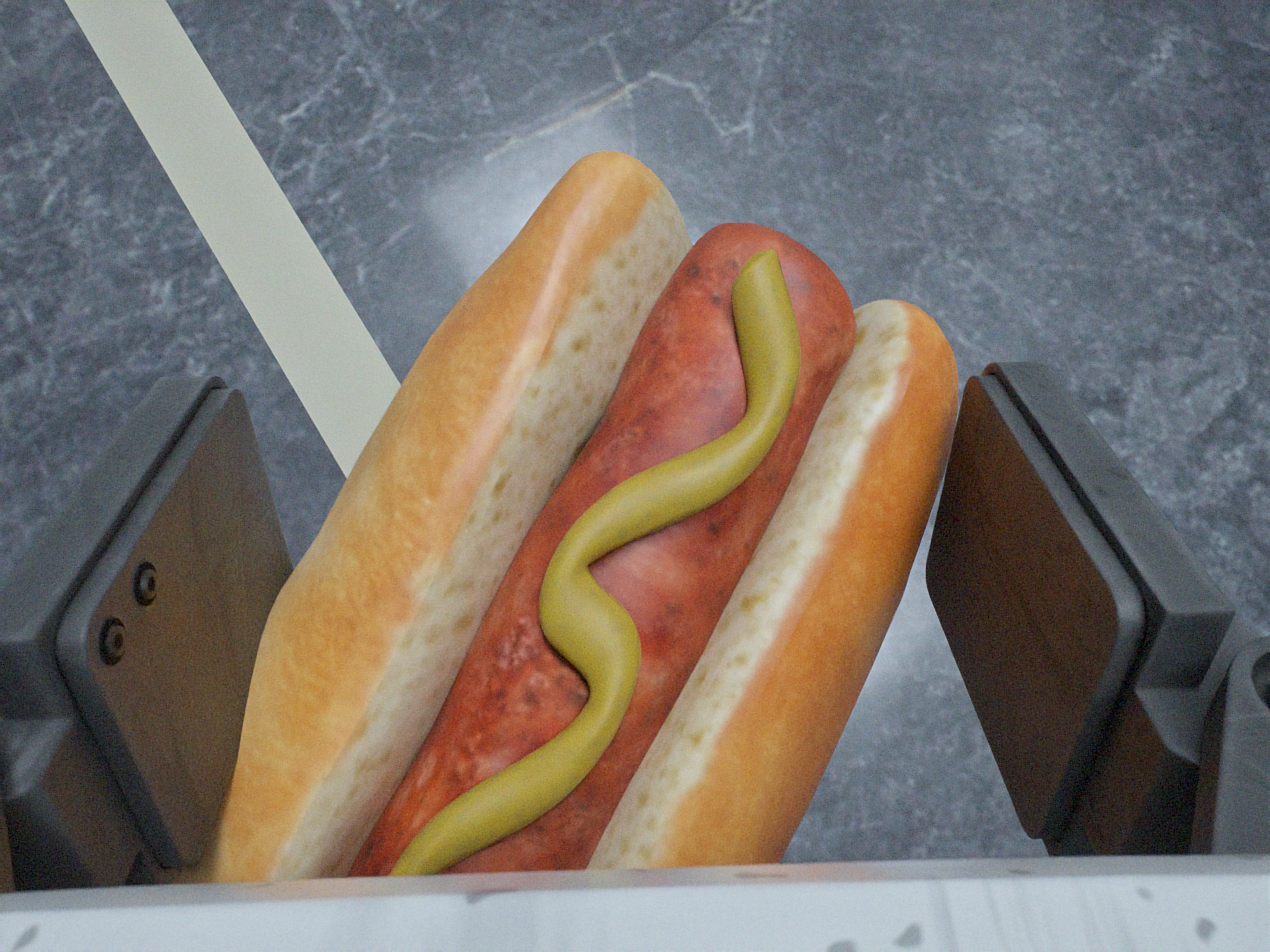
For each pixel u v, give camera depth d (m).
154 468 0.084
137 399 0.313
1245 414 0.319
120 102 0.333
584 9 0.344
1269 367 0.322
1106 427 0.317
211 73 0.336
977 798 0.293
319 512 0.307
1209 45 0.346
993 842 0.291
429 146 0.332
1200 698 0.072
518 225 0.327
